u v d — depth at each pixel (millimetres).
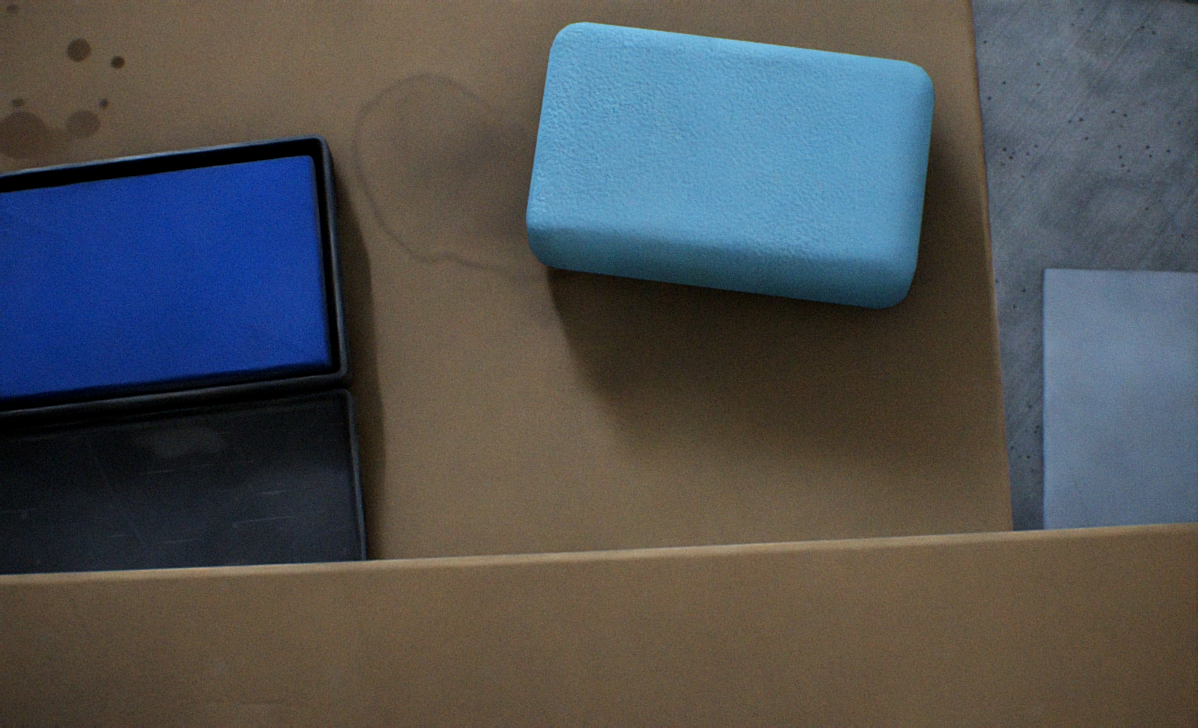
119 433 808
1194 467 1702
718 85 794
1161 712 408
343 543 799
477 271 819
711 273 792
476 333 815
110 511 803
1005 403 1726
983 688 410
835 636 412
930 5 834
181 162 819
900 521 799
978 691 410
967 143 824
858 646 412
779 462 804
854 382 808
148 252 809
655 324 814
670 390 809
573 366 812
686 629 413
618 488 803
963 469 801
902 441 804
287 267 806
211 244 809
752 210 785
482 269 819
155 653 415
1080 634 411
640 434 807
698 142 790
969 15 833
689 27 834
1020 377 1729
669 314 814
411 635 414
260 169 813
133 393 807
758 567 415
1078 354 1720
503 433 808
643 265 793
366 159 828
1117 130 1764
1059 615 412
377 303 818
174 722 412
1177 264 1743
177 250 809
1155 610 412
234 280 806
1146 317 1724
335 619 415
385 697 412
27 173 813
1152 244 1746
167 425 808
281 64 835
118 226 811
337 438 806
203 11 840
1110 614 412
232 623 415
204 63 836
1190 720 408
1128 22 1780
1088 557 414
